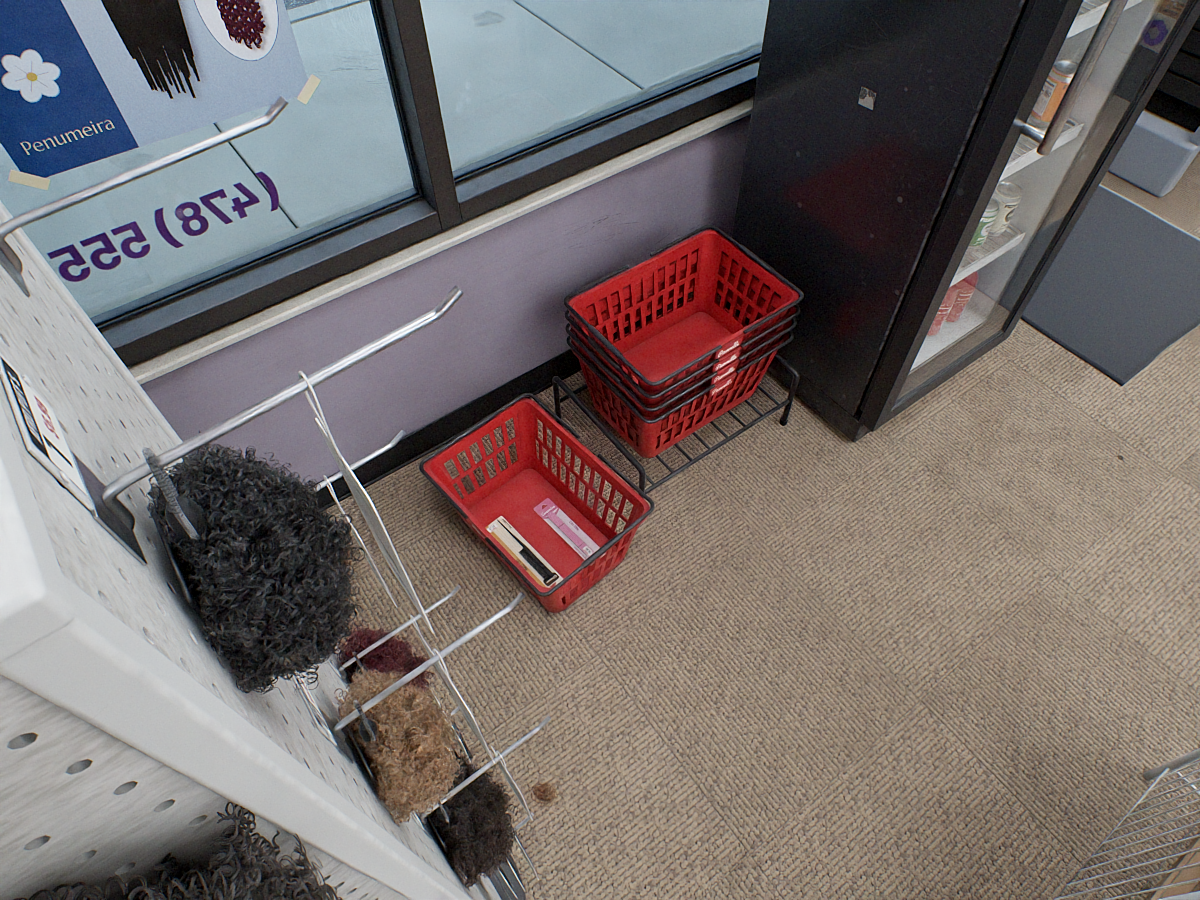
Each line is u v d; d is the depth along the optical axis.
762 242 1.931
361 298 1.586
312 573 0.318
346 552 0.344
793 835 1.503
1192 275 2.456
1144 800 1.442
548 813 1.526
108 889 0.243
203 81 1.225
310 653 0.316
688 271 1.917
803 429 2.096
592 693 1.667
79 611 0.179
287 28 1.249
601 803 1.537
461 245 1.655
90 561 0.224
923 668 1.701
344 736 0.507
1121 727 1.625
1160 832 1.506
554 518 1.918
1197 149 2.567
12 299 0.329
